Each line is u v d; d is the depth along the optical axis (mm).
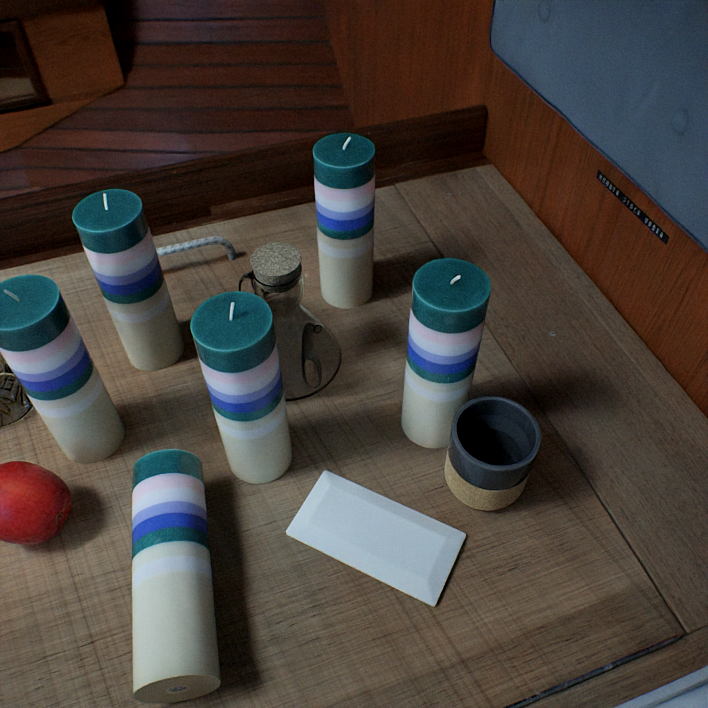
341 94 1642
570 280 835
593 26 650
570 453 672
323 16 1630
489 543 605
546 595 573
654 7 564
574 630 553
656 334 748
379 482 647
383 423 693
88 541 606
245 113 1641
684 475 650
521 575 585
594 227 809
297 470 656
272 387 553
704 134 554
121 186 870
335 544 595
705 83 535
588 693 520
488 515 623
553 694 520
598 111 682
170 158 1647
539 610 564
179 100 1643
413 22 1155
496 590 576
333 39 1625
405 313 797
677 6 540
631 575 584
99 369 741
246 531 613
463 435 627
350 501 621
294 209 932
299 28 1634
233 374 516
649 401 710
